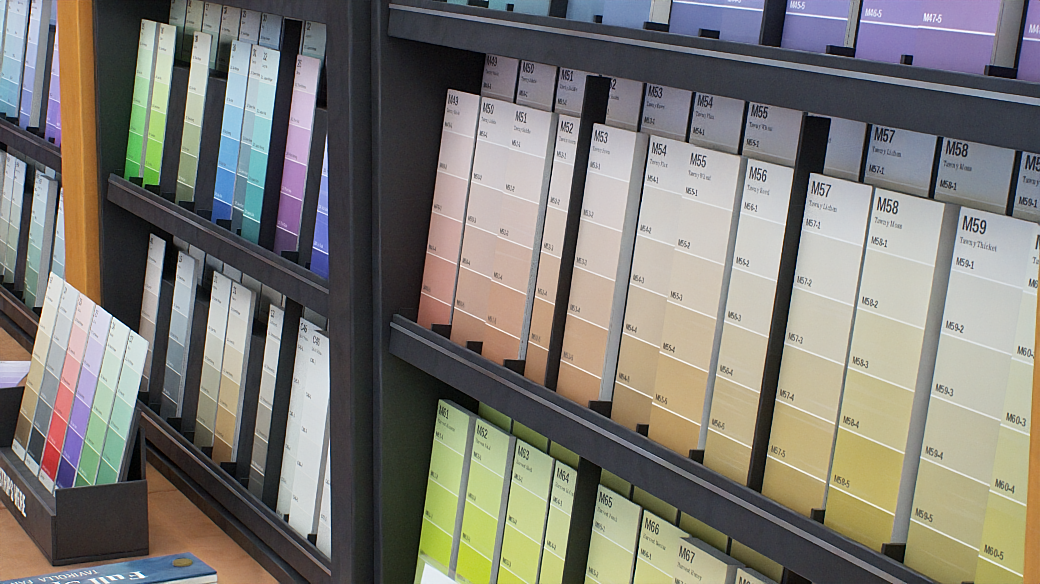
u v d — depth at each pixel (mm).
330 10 1399
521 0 1206
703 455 1057
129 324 2092
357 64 1377
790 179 1003
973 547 868
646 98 1194
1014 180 903
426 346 1346
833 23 934
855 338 944
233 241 1706
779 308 995
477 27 1240
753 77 964
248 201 1703
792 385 989
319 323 1714
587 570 1230
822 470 963
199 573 1553
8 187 2659
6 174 2674
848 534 939
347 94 1381
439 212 1384
